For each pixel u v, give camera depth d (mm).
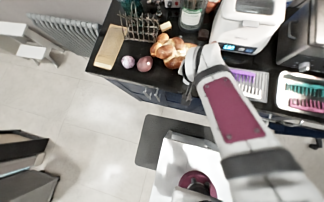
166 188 563
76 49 1274
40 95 1572
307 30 366
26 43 1496
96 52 567
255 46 441
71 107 1500
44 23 955
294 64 434
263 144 91
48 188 1185
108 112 1445
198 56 180
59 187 1328
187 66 190
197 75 166
